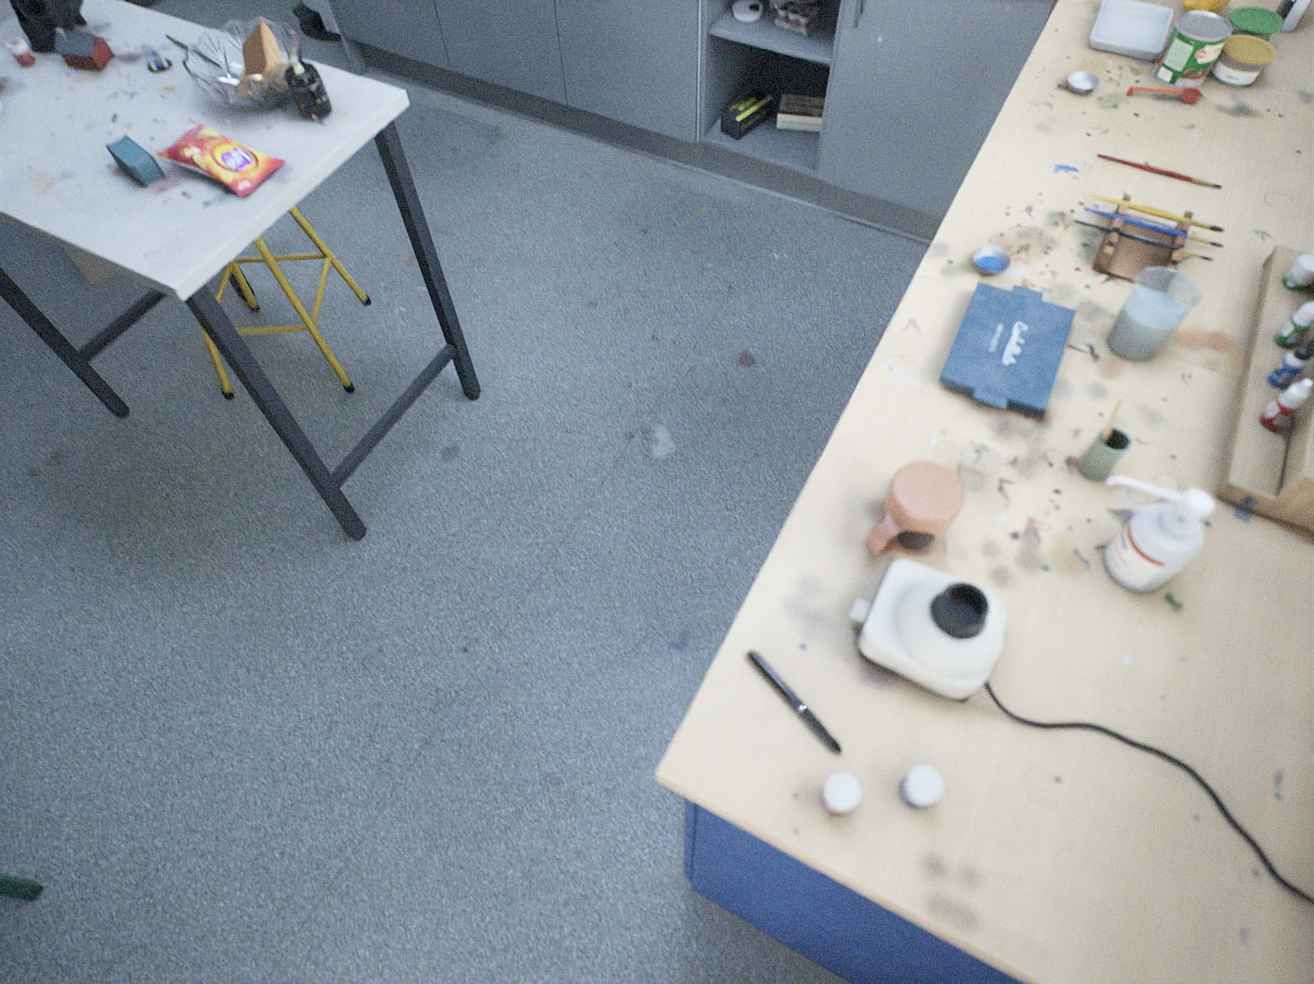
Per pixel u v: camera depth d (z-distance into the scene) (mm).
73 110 1570
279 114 1542
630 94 2643
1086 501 1038
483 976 1558
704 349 2391
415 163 2903
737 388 2309
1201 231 1296
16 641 1959
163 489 2183
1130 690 906
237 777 1772
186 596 2010
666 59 2481
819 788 861
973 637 890
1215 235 1290
